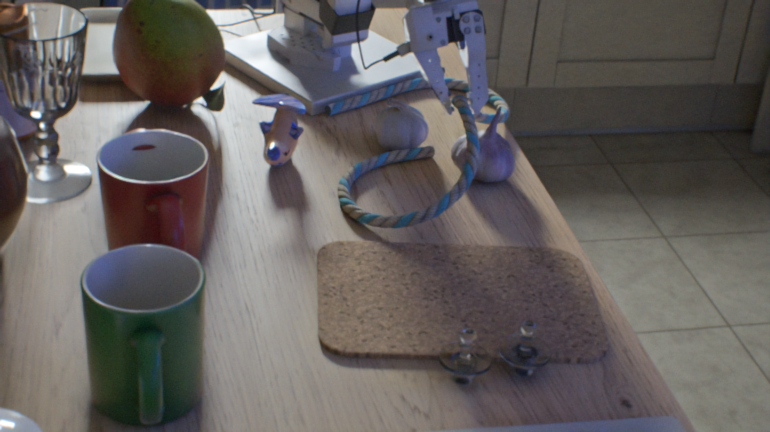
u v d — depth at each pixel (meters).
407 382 0.885
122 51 1.146
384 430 0.840
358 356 0.904
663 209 2.632
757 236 2.567
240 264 0.996
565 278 1.007
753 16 2.757
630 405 0.882
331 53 1.282
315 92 1.236
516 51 2.679
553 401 0.879
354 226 1.057
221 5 2.374
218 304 0.947
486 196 1.117
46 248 0.994
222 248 1.013
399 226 1.039
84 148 1.136
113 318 0.774
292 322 0.935
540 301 0.976
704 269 2.444
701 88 2.908
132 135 0.968
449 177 1.142
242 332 0.920
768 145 2.879
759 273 2.447
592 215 2.588
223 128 1.189
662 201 2.661
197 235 0.959
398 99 1.271
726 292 2.380
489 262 1.018
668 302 2.336
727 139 2.938
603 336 0.943
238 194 1.087
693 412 2.065
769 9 2.756
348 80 1.265
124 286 0.844
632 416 0.872
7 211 0.925
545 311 0.965
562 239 1.065
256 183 1.106
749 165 2.834
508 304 0.969
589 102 2.863
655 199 2.666
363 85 1.258
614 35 2.718
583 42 2.711
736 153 2.880
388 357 0.906
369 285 0.977
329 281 0.977
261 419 0.840
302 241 1.031
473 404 0.870
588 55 2.731
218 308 0.943
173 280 0.844
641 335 2.240
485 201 1.110
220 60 1.175
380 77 1.277
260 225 1.047
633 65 2.759
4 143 0.924
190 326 0.797
